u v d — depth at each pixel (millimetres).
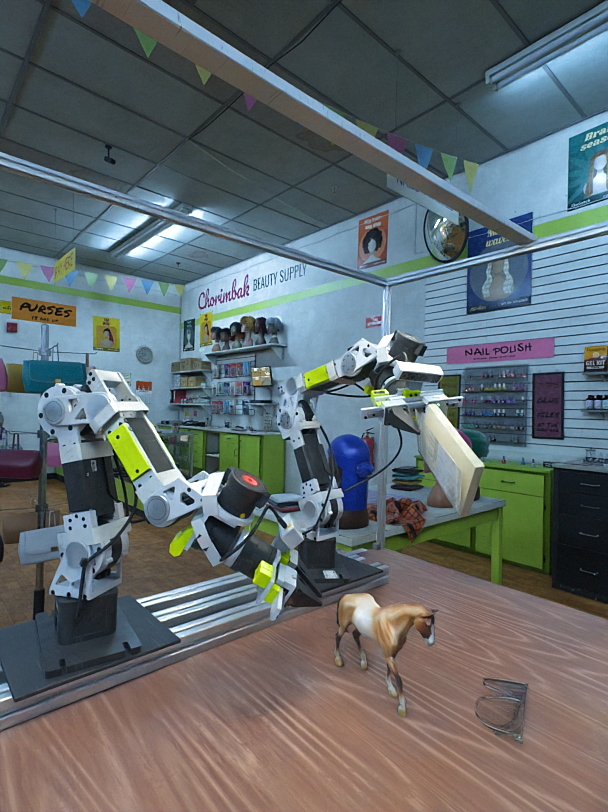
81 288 7860
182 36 508
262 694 689
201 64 547
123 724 624
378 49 3072
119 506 783
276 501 2046
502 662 795
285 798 513
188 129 3975
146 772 546
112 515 781
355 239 5600
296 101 605
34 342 7416
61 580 3288
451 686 722
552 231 3924
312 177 4713
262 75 567
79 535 722
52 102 3710
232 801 509
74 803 506
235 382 7398
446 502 2185
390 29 2920
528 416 4046
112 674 707
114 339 8231
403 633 662
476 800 519
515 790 535
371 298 5399
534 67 3107
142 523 4870
